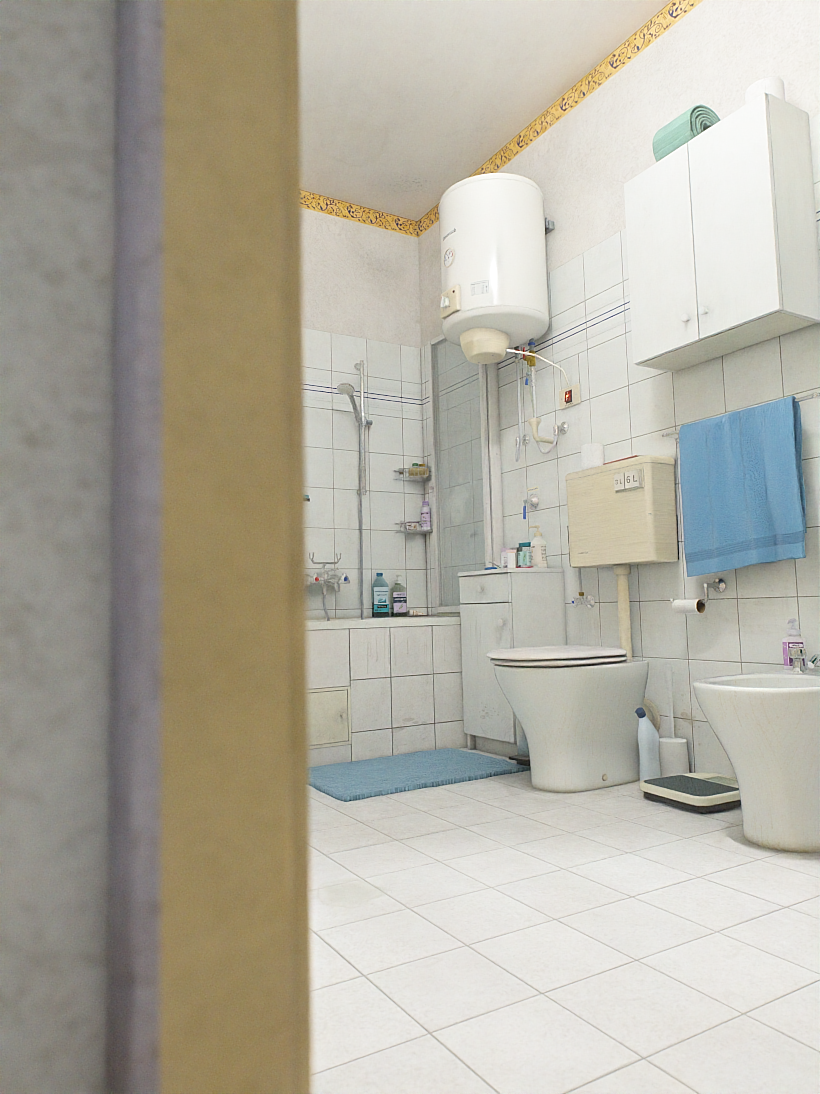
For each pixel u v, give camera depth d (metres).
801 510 2.179
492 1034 1.078
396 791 2.516
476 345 3.102
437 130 3.470
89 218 0.267
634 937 1.380
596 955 1.313
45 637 0.248
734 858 1.791
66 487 0.255
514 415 3.470
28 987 0.237
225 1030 0.244
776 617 2.337
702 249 2.353
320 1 2.720
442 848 1.920
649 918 1.462
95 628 0.256
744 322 2.227
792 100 2.339
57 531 0.253
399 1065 1.010
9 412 0.248
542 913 1.501
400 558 4.018
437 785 2.592
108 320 0.267
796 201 2.212
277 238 0.279
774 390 2.361
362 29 2.856
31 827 0.241
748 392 2.439
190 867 0.243
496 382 3.574
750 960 1.281
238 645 0.258
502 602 3.067
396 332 4.138
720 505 2.399
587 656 2.420
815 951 1.308
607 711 2.501
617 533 2.712
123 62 0.267
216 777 0.250
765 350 2.390
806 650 2.195
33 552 0.248
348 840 2.006
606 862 1.786
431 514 4.062
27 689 0.244
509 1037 1.069
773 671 2.187
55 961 0.241
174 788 0.242
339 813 2.277
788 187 2.198
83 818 0.249
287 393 0.285
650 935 1.387
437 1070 0.997
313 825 2.156
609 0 2.748
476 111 3.344
